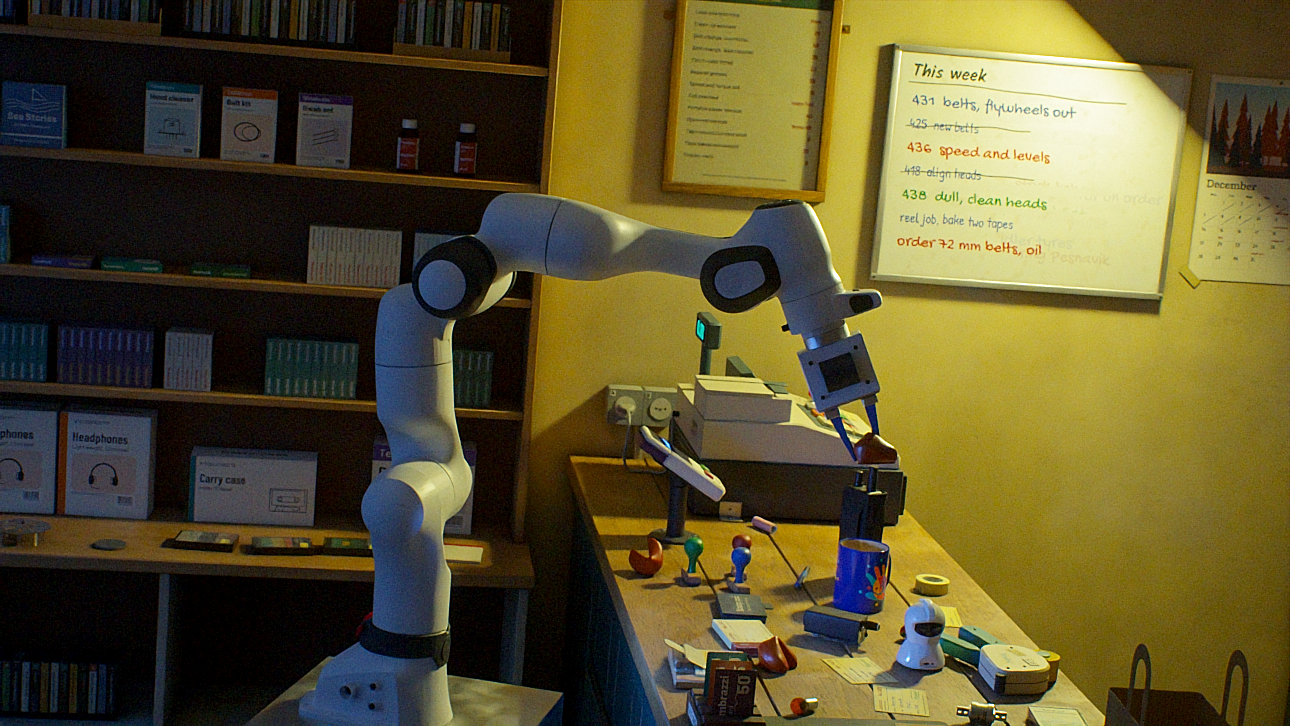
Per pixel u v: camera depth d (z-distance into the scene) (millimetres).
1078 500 4252
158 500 3993
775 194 4032
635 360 4075
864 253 4095
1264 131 4151
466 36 3790
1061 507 4250
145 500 3891
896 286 4116
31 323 3793
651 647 2913
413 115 3918
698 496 3670
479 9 3784
